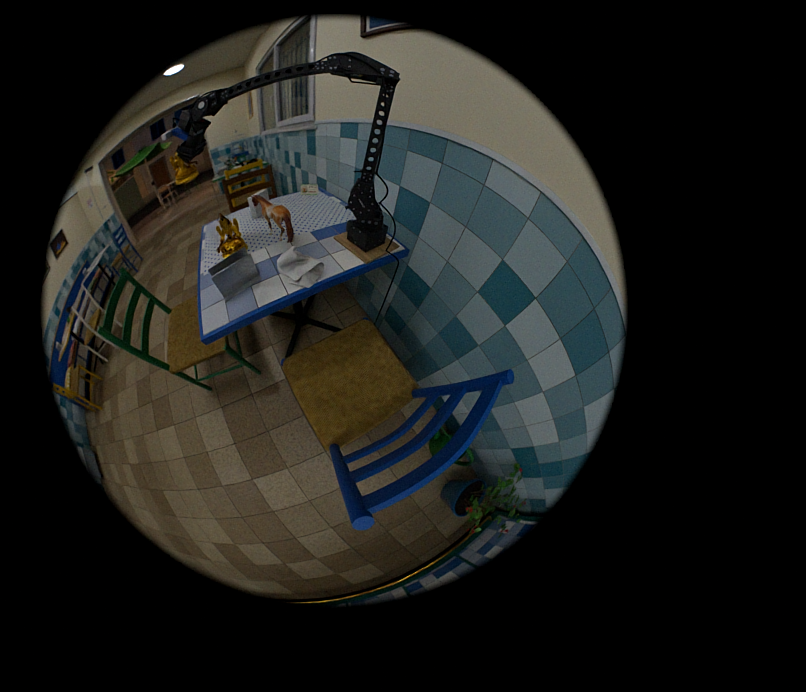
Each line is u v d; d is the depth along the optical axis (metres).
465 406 0.653
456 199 0.385
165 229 2.333
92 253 1.015
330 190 0.974
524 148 0.105
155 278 1.531
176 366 0.584
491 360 0.471
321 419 0.532
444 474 0.651
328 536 0.448
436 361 0.782
